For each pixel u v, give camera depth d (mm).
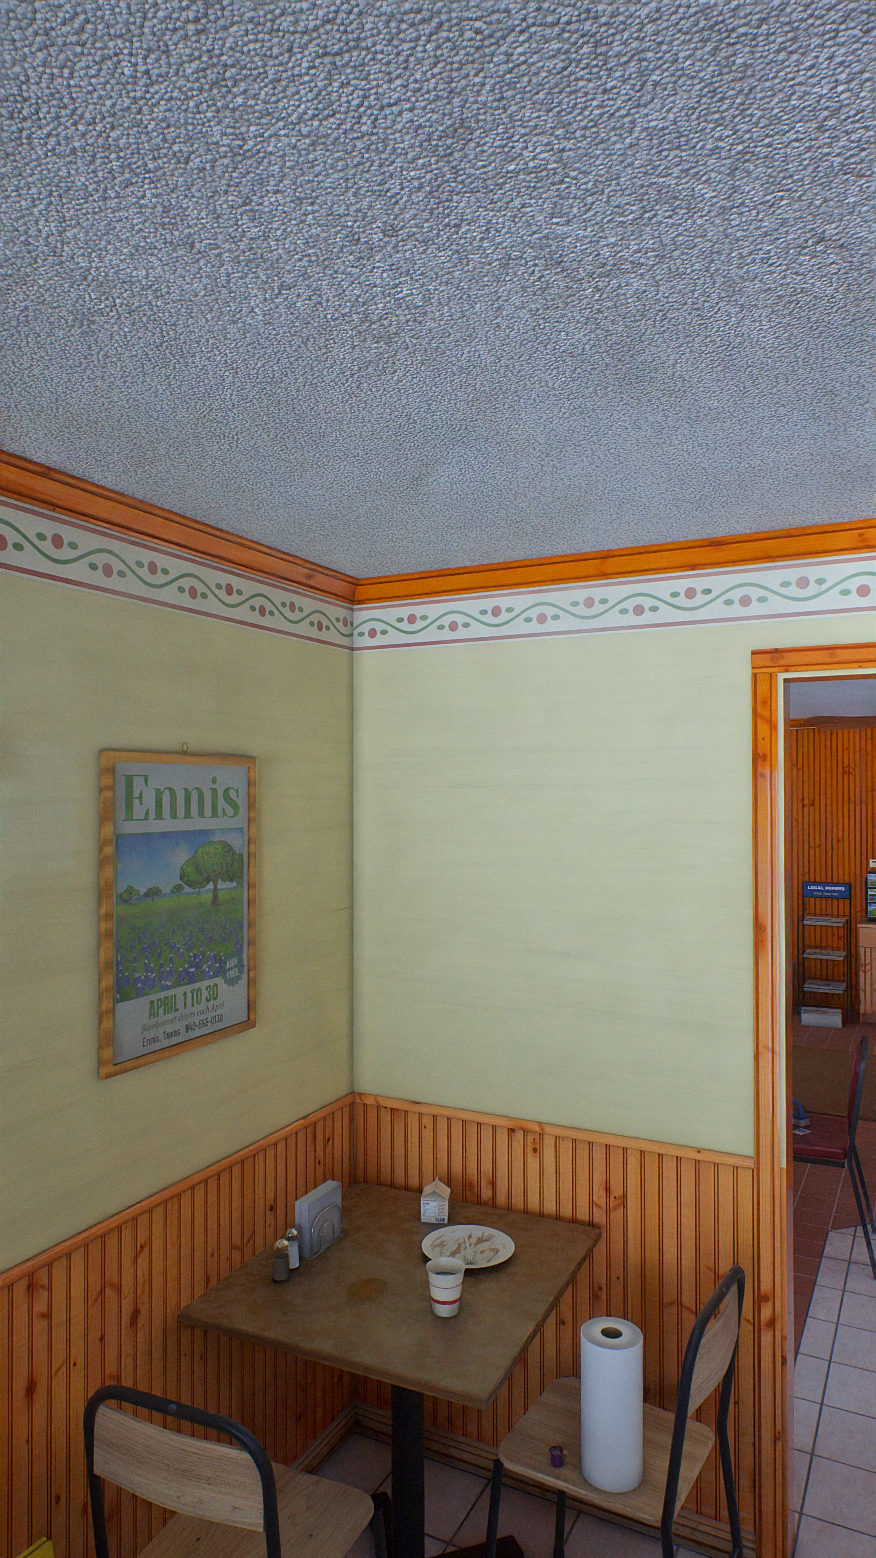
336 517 2180
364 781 2852
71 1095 1934
